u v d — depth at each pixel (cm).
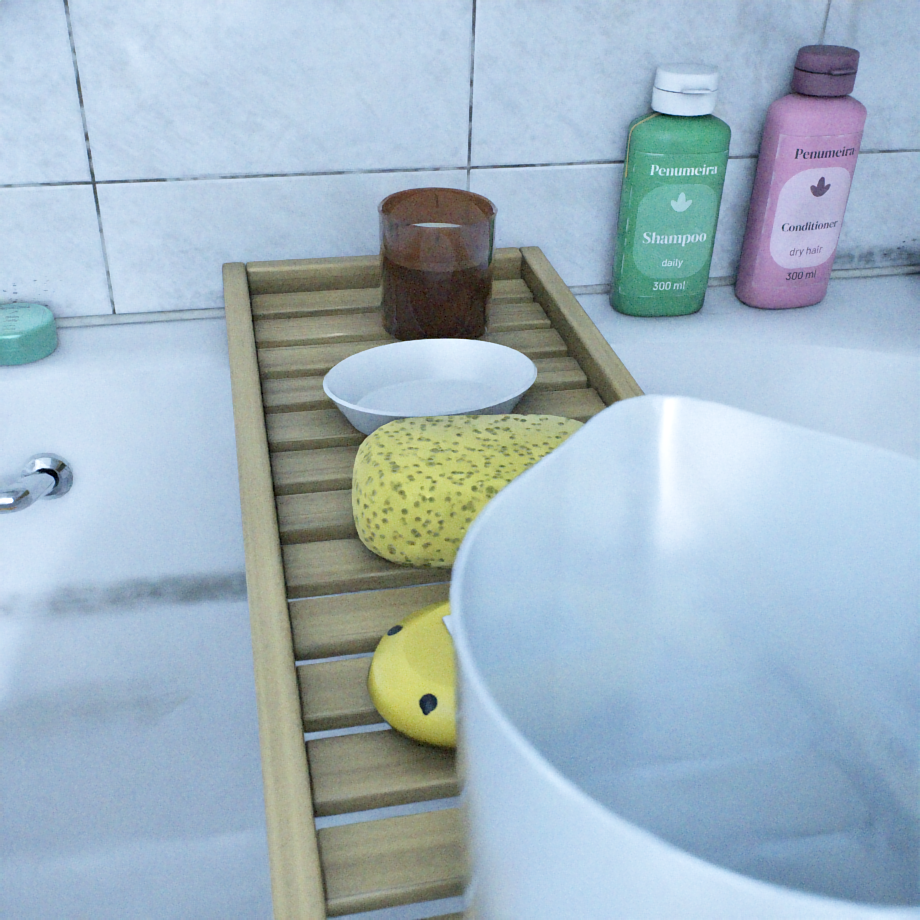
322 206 75.3
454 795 39.5
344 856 36.2
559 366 66.2
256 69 69.6
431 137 74.3
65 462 72.7
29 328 69.9
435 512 46.9
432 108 73.3
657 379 78.2
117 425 72.7
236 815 88.2
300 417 60.2
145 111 69.5
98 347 72.8
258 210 74.5
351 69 70.8
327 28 69.2
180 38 67.7
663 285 77.7
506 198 77.8
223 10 67.3
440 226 70.3
